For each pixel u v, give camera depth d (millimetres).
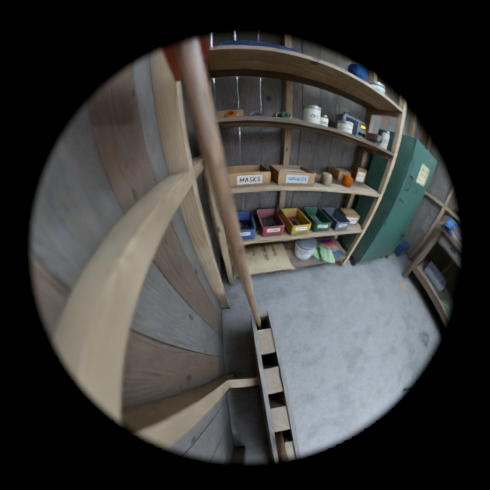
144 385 123
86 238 101
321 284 1189
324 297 1089
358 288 1101
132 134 161
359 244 1186
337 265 1337
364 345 709
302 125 456
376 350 643
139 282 127
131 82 94
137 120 161
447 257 593
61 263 63
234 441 334
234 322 991
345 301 1028
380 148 470
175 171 345
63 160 50
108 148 115
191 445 110
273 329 588
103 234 130
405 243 1311
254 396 586
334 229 950
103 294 75
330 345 783
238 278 1295
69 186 68
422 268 852
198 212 455
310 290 1156
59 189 55
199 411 146
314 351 774
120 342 76
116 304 86
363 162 795
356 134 572
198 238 535
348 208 1132
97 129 82
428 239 914
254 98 578
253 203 1149
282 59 241
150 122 207
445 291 529
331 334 844
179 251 412
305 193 1121
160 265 287
